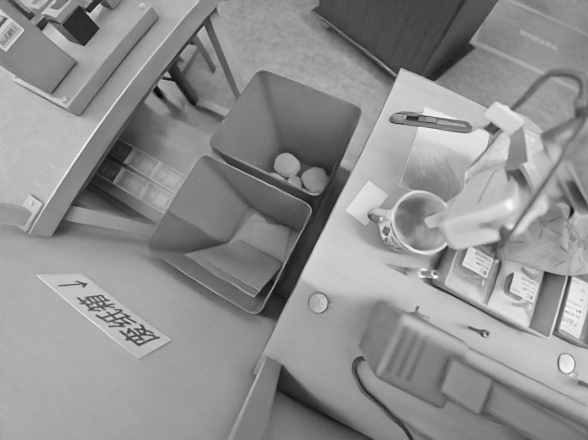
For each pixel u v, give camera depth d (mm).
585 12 1387
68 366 189
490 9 945
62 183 369
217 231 956
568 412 250
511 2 1418
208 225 862
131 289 394
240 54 1389
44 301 244
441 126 395
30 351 179
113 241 568
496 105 201
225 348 379
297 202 627
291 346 343
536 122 1209
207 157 647
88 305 284
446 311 342
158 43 421
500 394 204
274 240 1115
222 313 519
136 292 394
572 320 322
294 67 1346
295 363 338
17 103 412
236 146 793
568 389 306
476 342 330
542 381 311
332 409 321
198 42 1161
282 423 268
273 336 347
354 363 322
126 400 191
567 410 250
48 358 184
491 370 267
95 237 522
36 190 365
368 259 365
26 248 316
